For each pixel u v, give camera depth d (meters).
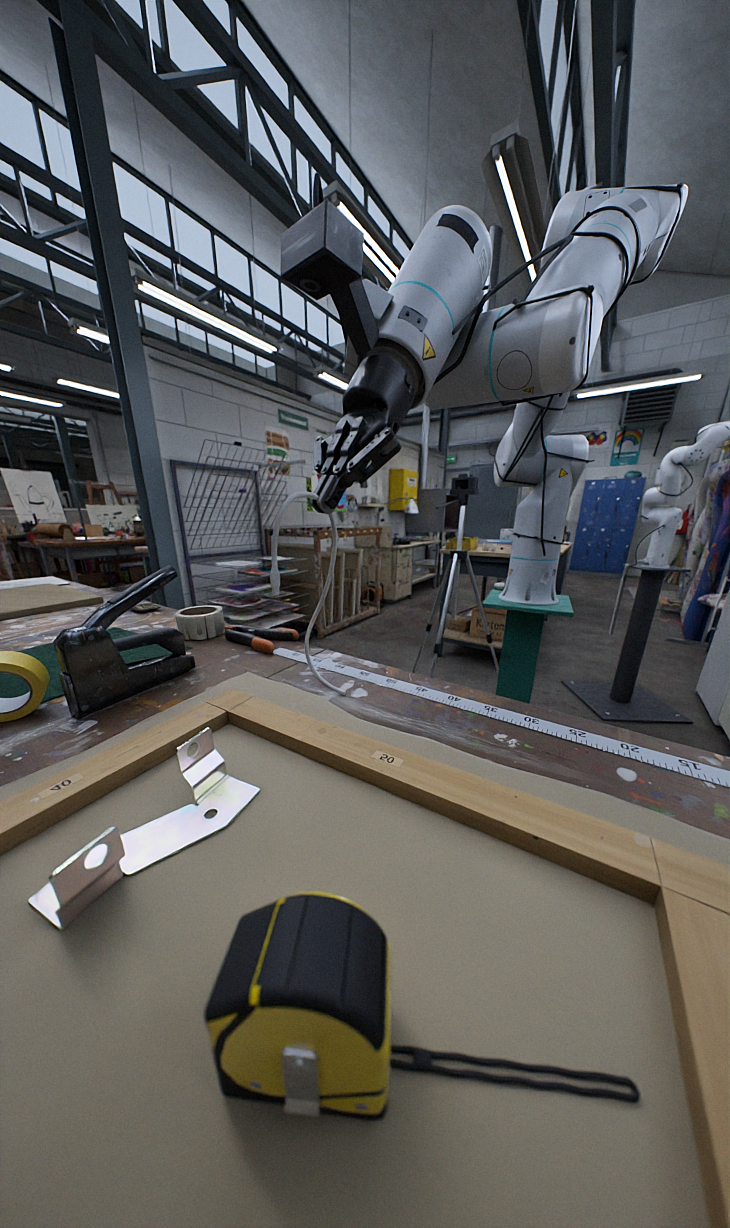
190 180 4.097
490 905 0.229
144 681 0.503
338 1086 0.139
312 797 0.316
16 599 0.982
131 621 0.845
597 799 0.313
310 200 3.238
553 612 0.896
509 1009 0.181
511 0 2.283
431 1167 0.137
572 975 0.193
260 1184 0.133
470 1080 0.158
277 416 3.285
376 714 0.450
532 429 0.802
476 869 0.252
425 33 2.649
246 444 3.061
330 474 0.399
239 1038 0.135
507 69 2.677
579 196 0.554
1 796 0.317
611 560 6.514
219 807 0.302
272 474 3.350
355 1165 0.137
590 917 0.222
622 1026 0.175
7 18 2.692
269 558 3.005
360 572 3.797
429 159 3.792
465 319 0.408
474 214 0.389
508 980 0.192
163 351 2.403
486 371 0.440
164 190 4.626
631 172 4.179
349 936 0.148
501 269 5.305
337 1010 0.126
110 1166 0.137
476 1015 0.179
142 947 0.207
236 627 0.736
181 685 0.527
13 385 6.188
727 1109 0.139
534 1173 0.136
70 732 0.413
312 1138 0.143
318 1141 0.142
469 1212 0.128
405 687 0.518
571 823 0.269
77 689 0.429
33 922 0.219
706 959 0.186
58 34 1.854
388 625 3.744
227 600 2.875
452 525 6.202
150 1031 0.173
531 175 1.939
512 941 0.209
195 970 0.196
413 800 0.310
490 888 0.239
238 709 0.426
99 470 7.525
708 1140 0.134
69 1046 0.168
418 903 0.229
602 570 6.631
